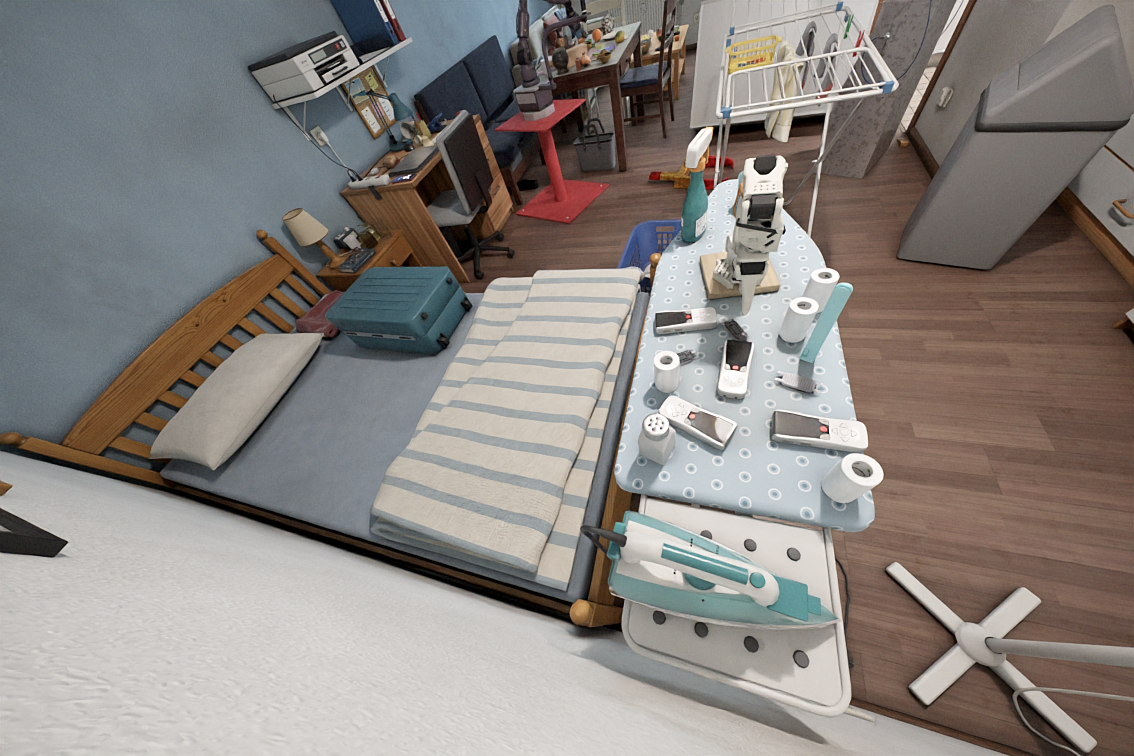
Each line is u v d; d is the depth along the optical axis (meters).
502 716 0.226
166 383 1.493
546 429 1.049
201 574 0.357
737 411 0.586
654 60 3.524
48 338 1.242
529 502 0.923
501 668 0.332
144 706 0.139
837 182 2.291
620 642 0.823
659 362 0.589
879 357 1.516
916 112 2.329
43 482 0.701
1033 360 1.365
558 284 1.446
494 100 3.346
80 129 1.266
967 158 1.391
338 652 0.254
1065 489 1.114
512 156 2.883
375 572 0.804
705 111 2.844
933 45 1.921
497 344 1.368
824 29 2.371
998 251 1.560
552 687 0.319
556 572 0.875
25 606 0.190
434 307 1.438
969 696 0.913
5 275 1.155
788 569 0.463
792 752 0.333
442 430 1.136
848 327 1.638
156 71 1.425
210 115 1.587
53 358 1.255
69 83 1.237
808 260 0.750
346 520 1.139
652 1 4.258
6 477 0.627
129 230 1.394
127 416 1.398
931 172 2.112
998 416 1.278
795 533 0.485
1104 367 1.294
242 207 1.725
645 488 0.549
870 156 2.151
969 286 1.620
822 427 0.518
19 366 1.193
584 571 0.894
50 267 1.233
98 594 0.234
